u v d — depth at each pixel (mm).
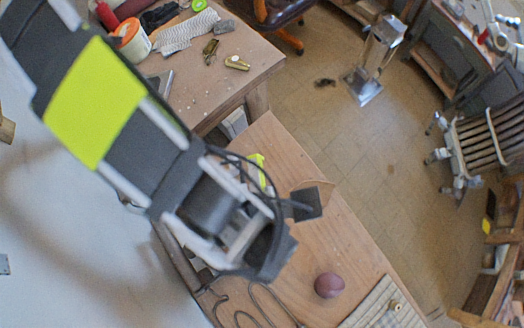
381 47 973
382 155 1260
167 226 350
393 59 1477
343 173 1249
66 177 253
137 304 258
